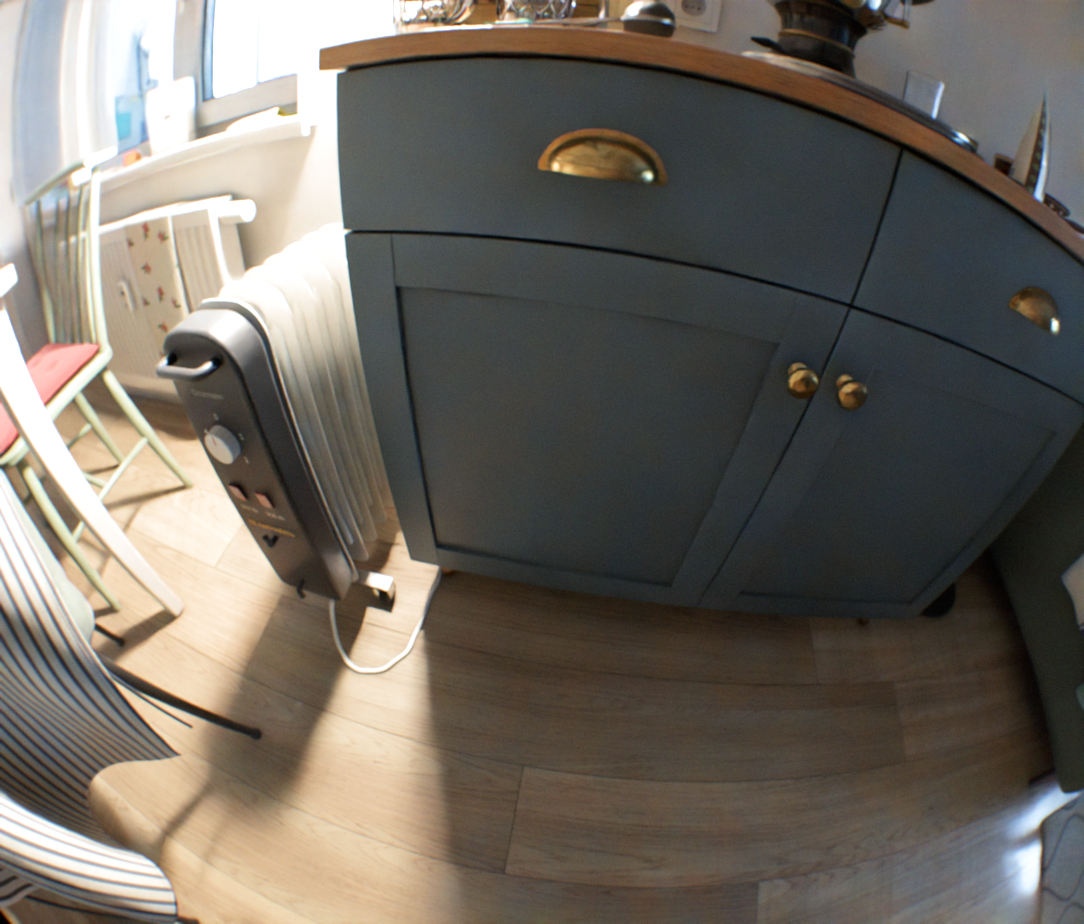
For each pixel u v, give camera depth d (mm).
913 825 490
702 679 754
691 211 337
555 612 838
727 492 540
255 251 798
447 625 789
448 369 481
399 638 753
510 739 646
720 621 849
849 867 455
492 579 876
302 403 535
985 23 297
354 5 463
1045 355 335
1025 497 476
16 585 123
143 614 640
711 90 268
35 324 1081
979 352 369
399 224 369
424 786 562
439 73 276
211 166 655
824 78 238
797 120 269
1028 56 294
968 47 351
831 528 574
